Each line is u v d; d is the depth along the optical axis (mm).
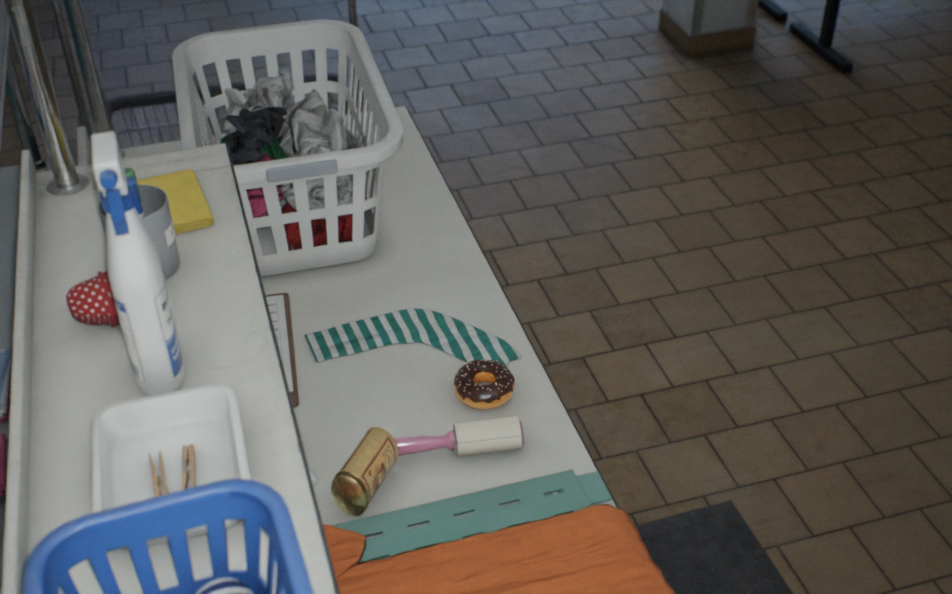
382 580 1548
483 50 4990
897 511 2843
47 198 1573
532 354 1967
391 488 1722
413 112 4546
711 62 4862
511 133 4398
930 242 3771
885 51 4921
